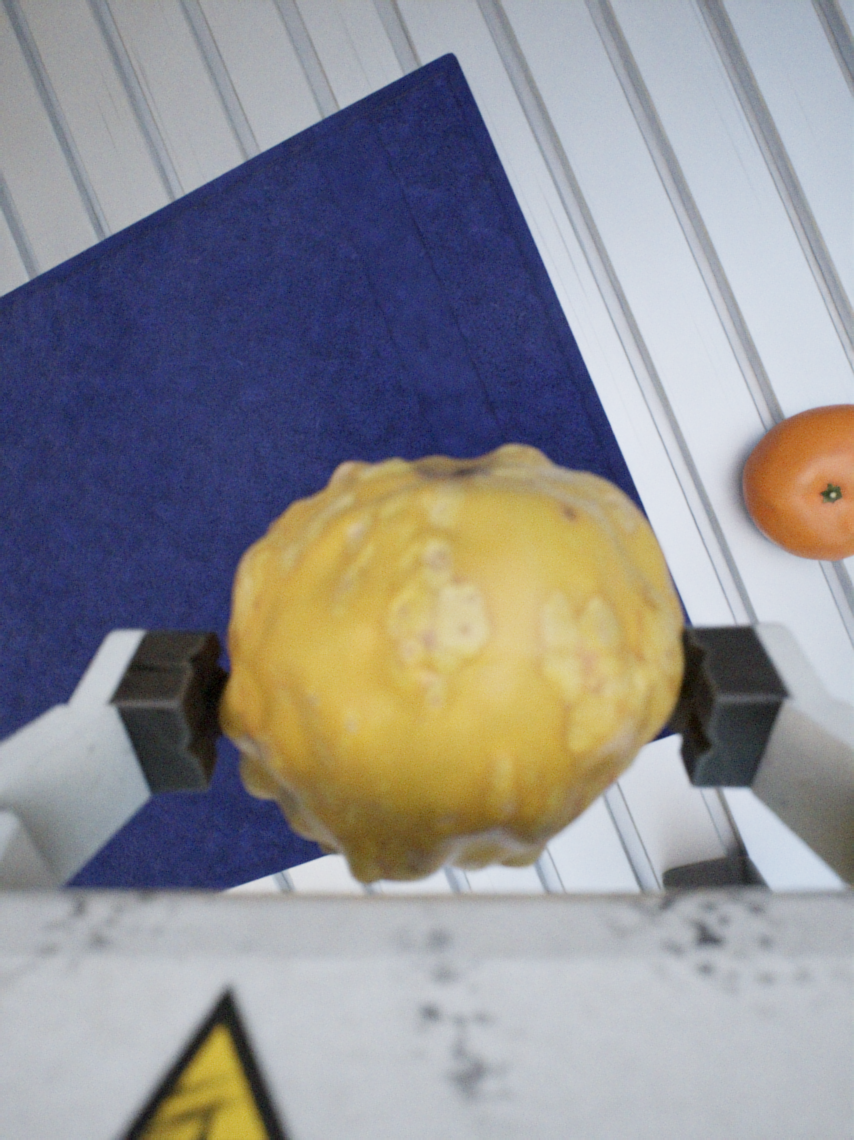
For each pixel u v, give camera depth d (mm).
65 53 389
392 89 360
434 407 368
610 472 357
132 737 95
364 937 57
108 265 389
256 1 371
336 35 366
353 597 77
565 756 82
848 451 298
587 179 353
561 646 77
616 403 358
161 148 396
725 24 341
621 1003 52
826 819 88
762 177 341
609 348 357
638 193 350
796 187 341
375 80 365
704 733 97
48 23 389
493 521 79
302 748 87
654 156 358
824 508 306
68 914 60
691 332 350
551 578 77
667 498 357
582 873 376
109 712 90
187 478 390
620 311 366
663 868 370
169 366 387
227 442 385
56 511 403
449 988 54
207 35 388
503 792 80
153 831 407
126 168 388
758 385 358
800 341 343
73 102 390
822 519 307
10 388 402
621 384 357
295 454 380
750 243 343
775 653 96
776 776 94
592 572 80
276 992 54
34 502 405
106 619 403
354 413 374
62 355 396
